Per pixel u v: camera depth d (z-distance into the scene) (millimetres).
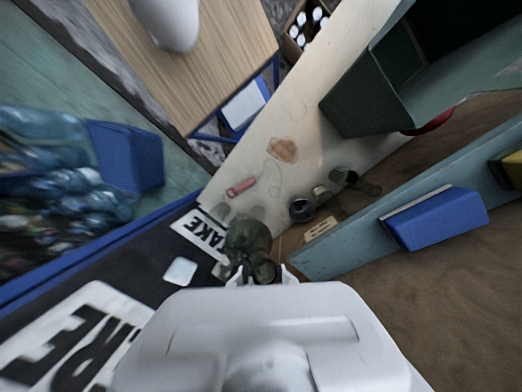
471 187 170
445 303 155
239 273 164
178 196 1556
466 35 255
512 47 170
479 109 291
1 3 993
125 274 442
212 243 775
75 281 366
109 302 383
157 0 263
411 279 190
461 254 171
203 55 368
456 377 124
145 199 1642
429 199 172
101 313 361
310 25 790
